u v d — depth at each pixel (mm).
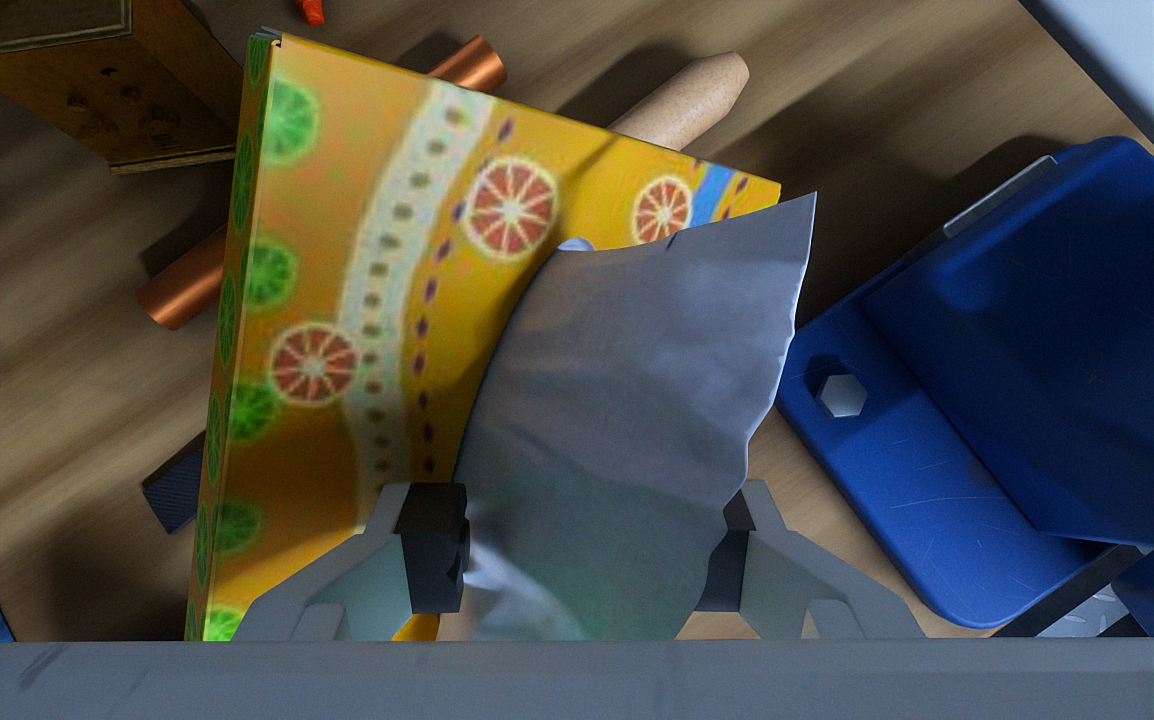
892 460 255
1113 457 185
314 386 117
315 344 114
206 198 308
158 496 283
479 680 74
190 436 291
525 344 127
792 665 75
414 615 151
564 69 306
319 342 114
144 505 287
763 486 122
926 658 76
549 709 71
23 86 249
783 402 263
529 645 80
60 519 289
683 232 108
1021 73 291
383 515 116
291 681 74
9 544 289
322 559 105
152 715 71
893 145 290
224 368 116
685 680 74
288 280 107
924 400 258
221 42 320
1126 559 1084
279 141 98
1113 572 1083
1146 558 164
